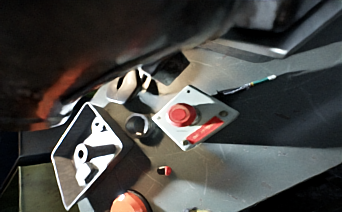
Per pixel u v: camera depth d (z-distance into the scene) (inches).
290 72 6.84
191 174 8.72
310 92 6.28
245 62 8.15
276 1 3.39
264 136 6.94
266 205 21.02
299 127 6.26
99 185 13.95
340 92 5.75
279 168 6.38
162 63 5.42
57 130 29.23
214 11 2.97
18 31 2.38
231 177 7.42
